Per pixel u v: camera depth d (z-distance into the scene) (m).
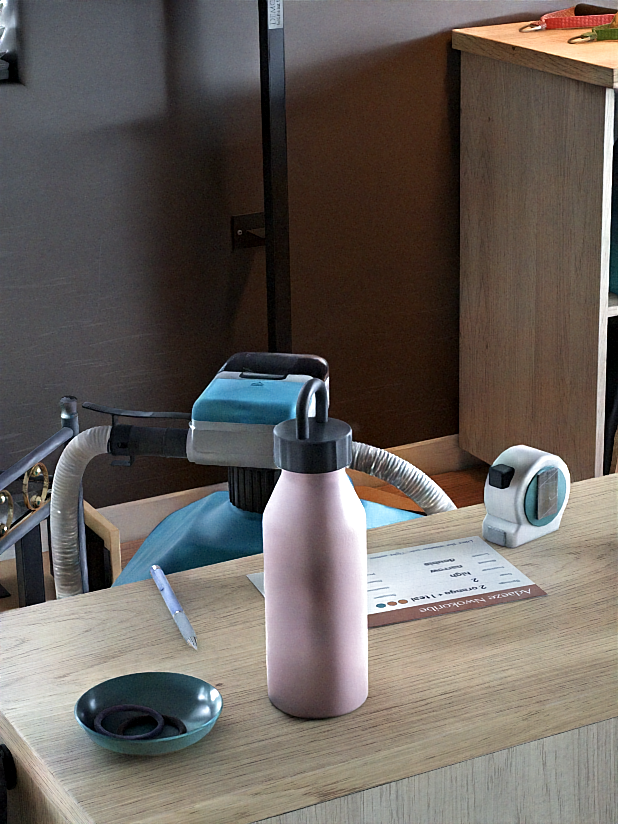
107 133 3.475
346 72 3.661
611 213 3.677
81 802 1.271
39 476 2.676
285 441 1.315
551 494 1.645
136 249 3.564
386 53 3.688
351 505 1.334
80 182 3.478
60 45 3.389
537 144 3.568
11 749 1.382
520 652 1.459
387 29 3.675
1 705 1.398
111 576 3.271
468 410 3.946
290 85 3.615
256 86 3.583
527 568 1.600
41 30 3.366
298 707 1.365
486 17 3.767
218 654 1.466
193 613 1.533
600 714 1.408
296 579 1.333
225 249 3.648
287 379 1.975
